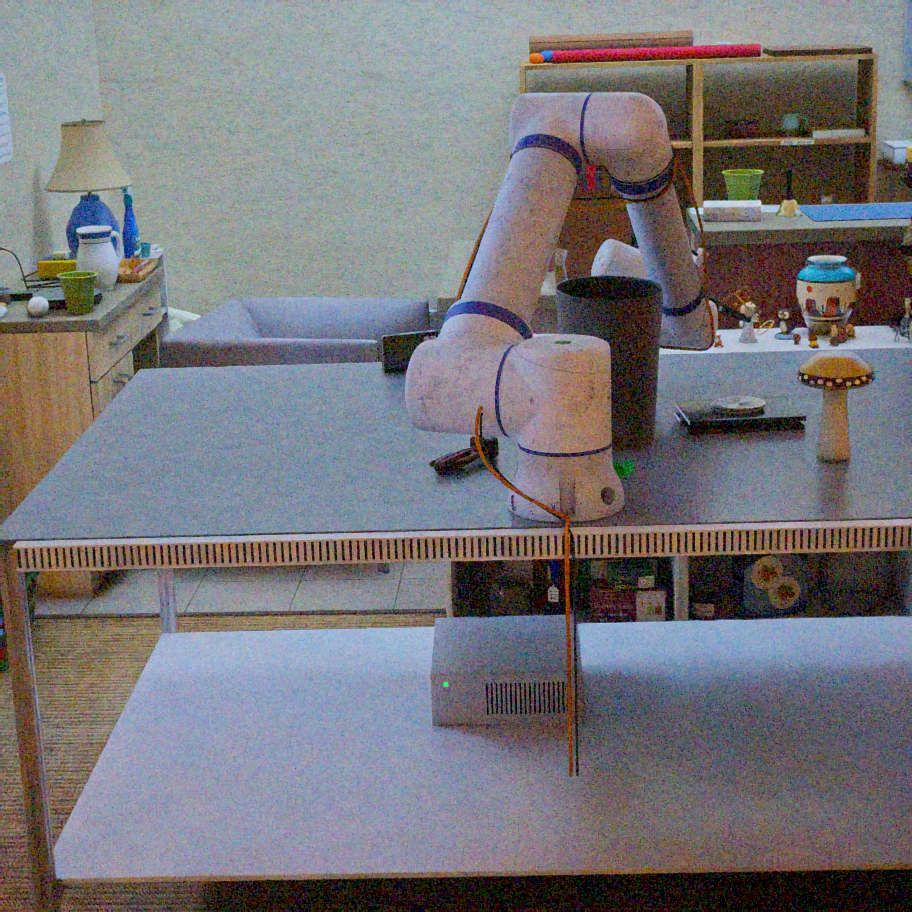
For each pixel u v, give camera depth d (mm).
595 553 2903
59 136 6342
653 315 3284
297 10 6812
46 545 2923
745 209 4926
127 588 5352
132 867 3199
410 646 4194
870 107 6494
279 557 2916
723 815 3313
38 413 5149
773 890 3491
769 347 4554
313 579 5373
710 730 3680
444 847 3231
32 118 6012
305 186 6994
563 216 3222
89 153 5928
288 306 5885
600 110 3248
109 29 6867
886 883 3502
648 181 3311
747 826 3268
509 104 6868
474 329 3012
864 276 4962
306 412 3731
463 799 3414
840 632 4185
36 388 5129
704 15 6742
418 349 3025
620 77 6819
